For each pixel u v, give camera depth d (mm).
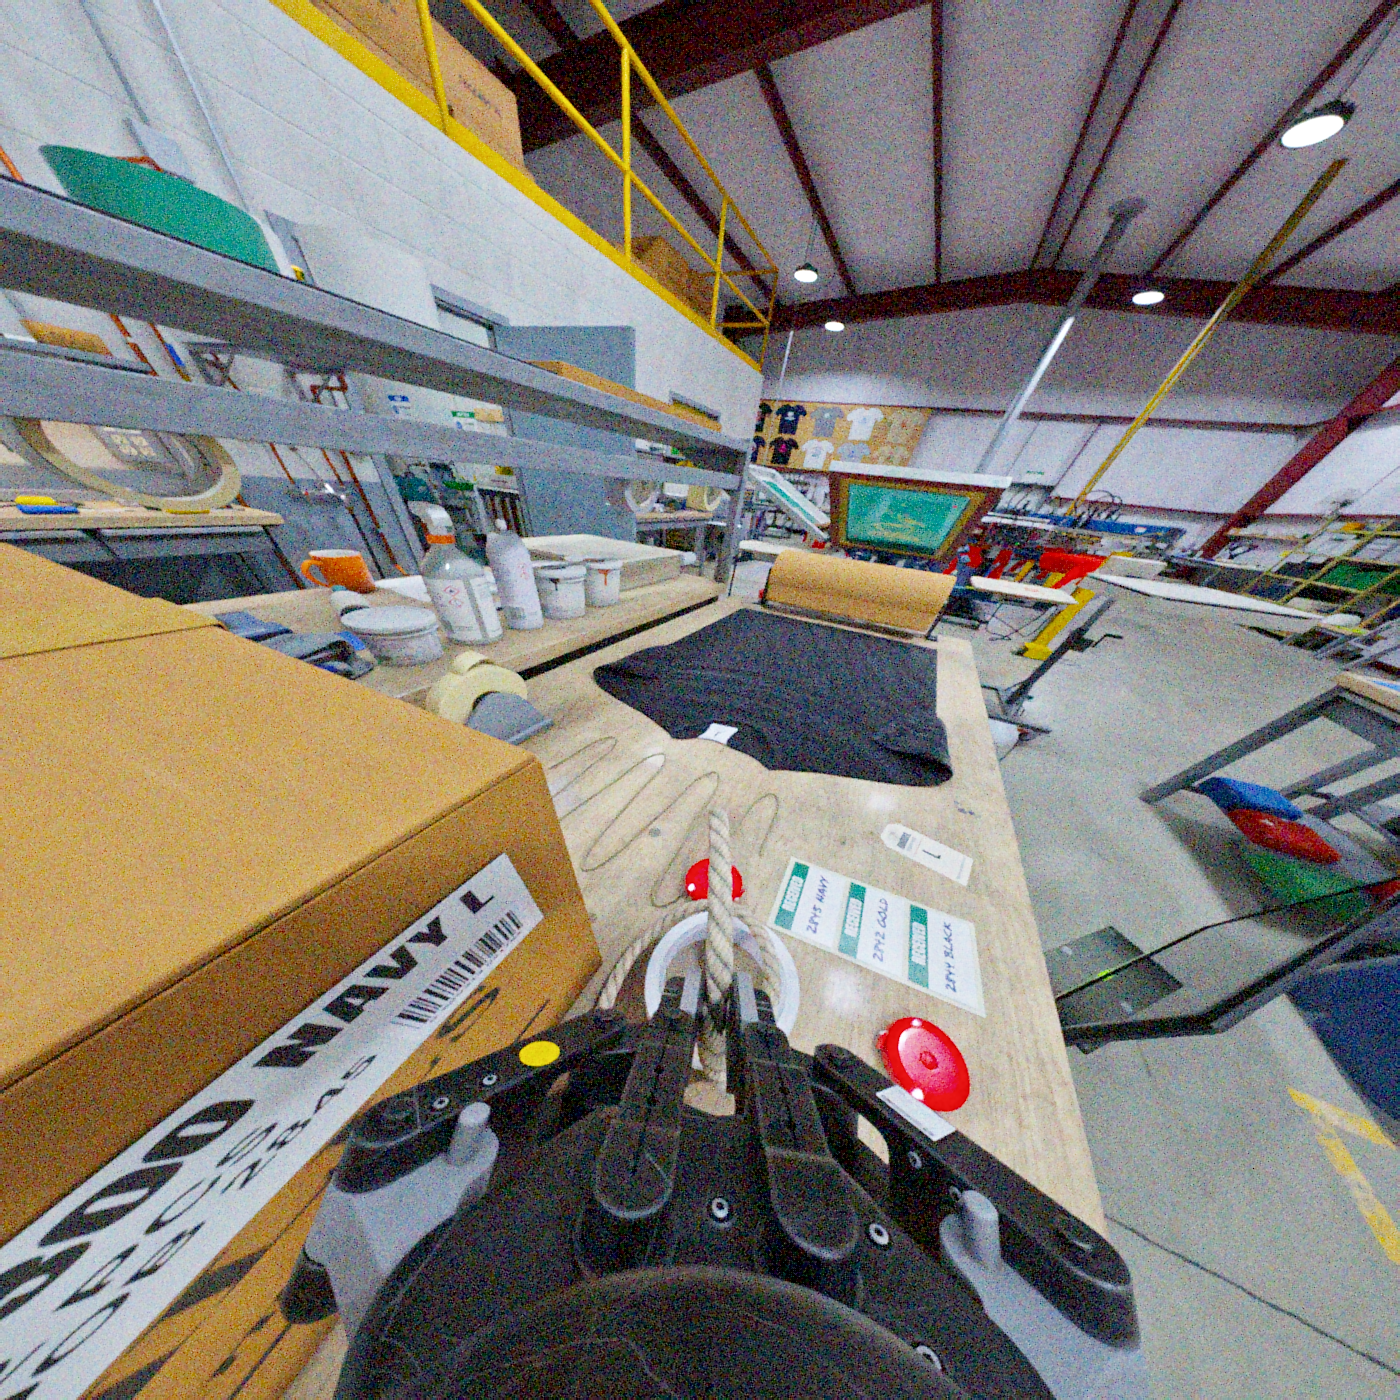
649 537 3736
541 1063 84
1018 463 8588
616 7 3250
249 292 274
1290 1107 820
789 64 3626
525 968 157
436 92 1704
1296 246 5054
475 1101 73
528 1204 57
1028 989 298
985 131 4201
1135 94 3586
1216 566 6097
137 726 90
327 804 77
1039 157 4486
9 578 157
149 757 82
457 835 86
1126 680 3074
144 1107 56
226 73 1287
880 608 1016
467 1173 65
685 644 842
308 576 748
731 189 5096
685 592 1110
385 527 2237
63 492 1307
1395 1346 582
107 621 132
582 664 710
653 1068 82
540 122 3805
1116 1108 789
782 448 10040
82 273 256
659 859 365
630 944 297
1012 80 3696
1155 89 3677
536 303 2372
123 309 333
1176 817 1631
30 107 1083
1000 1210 64
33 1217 50
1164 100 3750
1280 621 1198
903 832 428
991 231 5697
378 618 539
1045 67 3579
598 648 871
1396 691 1103
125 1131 55
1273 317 5725
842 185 4972
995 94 3825
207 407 286
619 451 2406
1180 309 5990
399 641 537
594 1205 52
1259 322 5811
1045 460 8389
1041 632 3403
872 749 559
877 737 581
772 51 3062
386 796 80
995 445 6842
